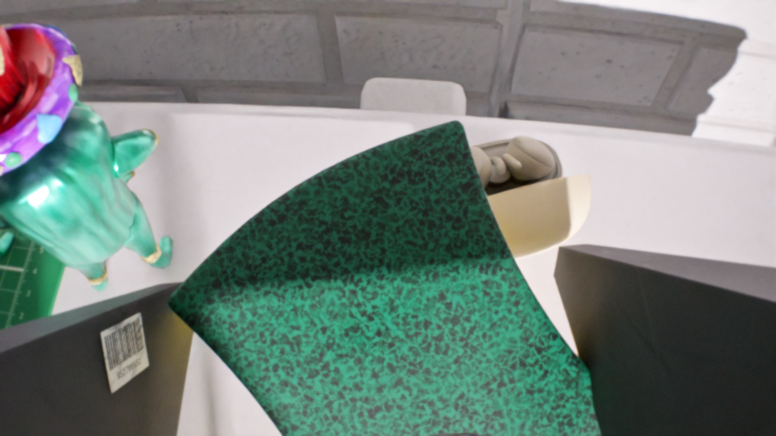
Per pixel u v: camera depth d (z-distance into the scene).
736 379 0.057
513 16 0.331
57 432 0.070
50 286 0.223
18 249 0.232
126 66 0.402
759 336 0.052
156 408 0.105
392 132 0.252
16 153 0.121
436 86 0.283
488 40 0.349
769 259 0.216
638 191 0.234
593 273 0.105
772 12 0.287
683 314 0.070
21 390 0.064
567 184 0.160
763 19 0.293
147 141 0.173
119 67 0.404
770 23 0.295
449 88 0.282
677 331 0.072
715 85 0.352
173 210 0.240
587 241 0.225
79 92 0.435
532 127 0.252
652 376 0.080
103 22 0.362
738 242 0.221
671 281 0.073
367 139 0.251
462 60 0.368
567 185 0.160
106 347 0.088
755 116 0.370
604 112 0.399
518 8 0.327
